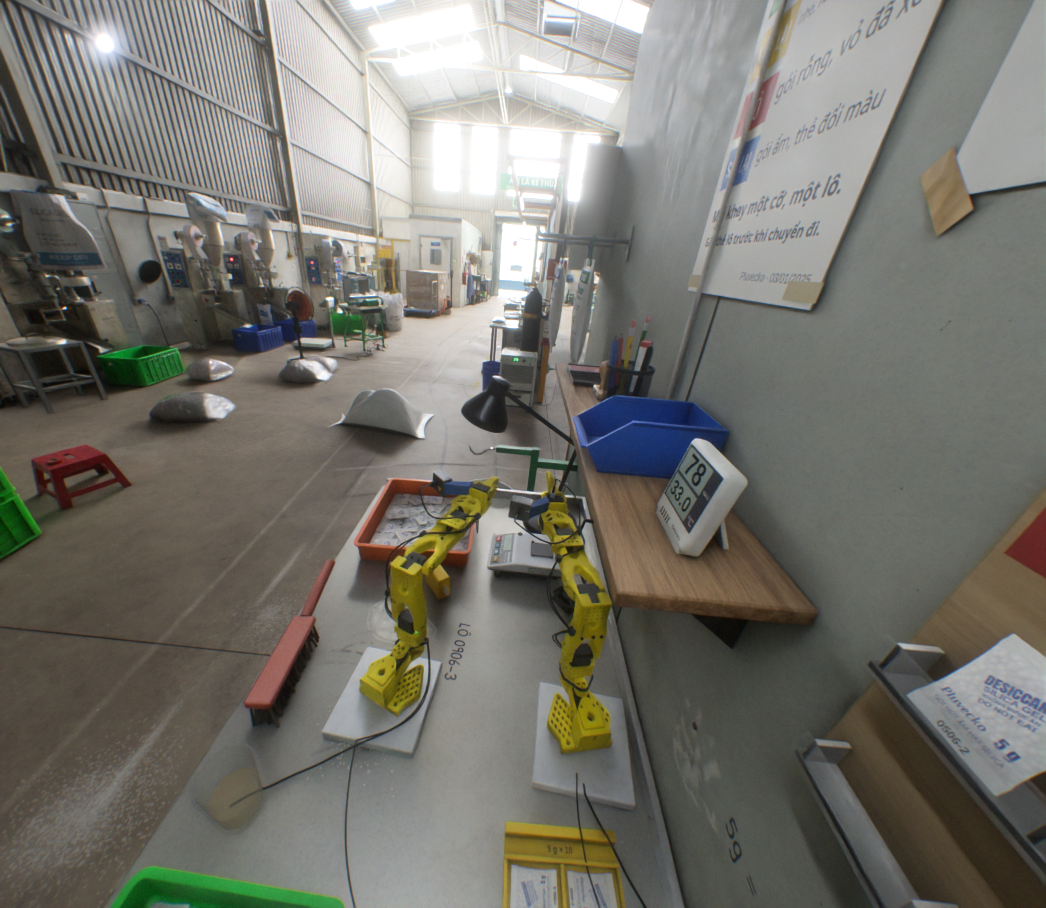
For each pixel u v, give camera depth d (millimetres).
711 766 436
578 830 520
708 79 621
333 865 484
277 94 7433
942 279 242
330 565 831
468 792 561
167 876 433
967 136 234
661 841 506
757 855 353
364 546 928
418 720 626
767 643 366
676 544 361
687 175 670
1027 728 168
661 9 929
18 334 3414
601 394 681
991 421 210
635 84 1125
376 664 635
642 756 593
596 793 557
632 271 964
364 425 3594
